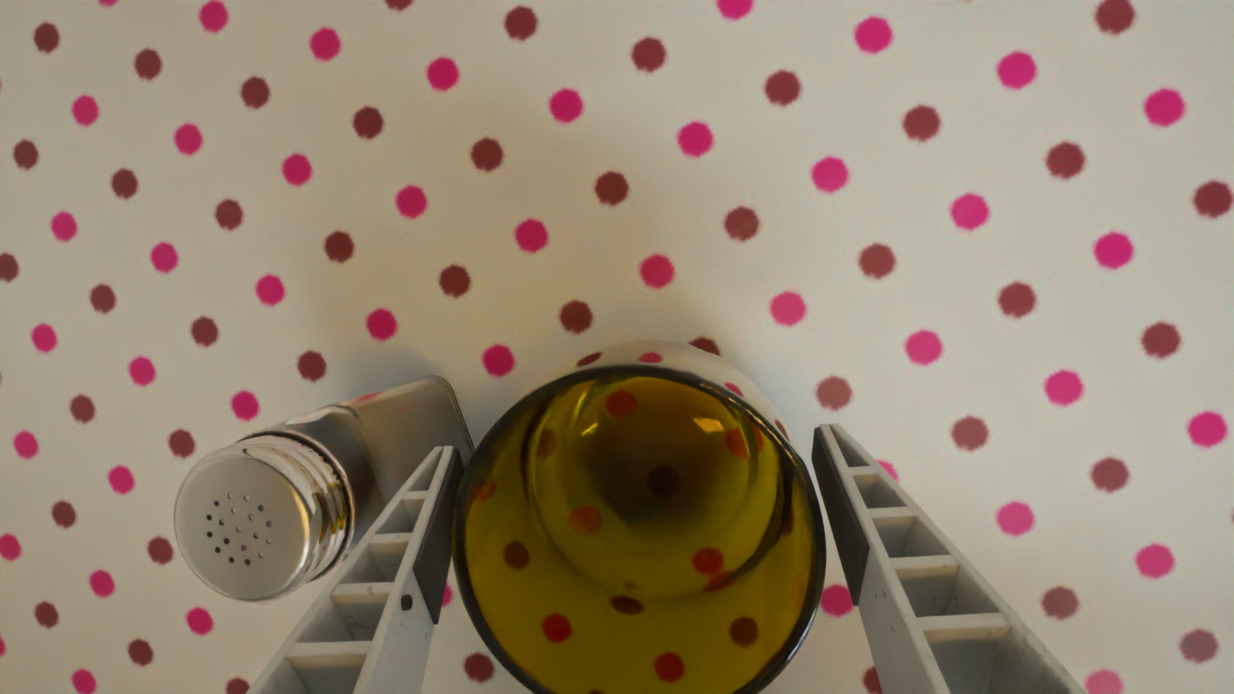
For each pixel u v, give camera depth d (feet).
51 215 0.810
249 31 0.756
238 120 0.767
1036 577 0.690
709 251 0.707
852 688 0.725
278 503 0.468
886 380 0.694
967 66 0.658
